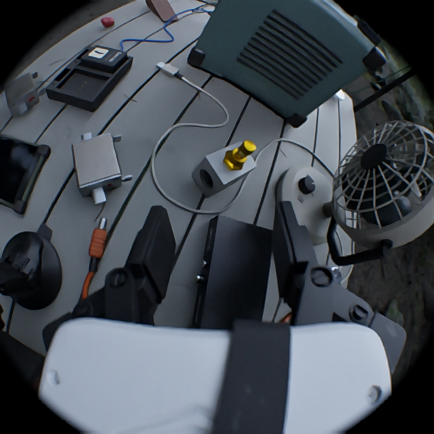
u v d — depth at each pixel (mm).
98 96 210
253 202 282
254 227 242
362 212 189
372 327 59
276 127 333
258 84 289
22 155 171
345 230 204
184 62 296
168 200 240
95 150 189
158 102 262
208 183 246
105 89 218
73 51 225
